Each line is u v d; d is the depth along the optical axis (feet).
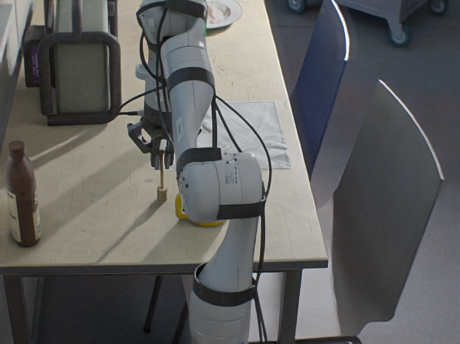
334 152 10.545
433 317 8.358
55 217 5.466
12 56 6.916
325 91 7.471
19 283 5.332
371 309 6.202
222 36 7.462
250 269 4.372
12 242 5.261
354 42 12.832
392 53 12.605
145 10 4.627
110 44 5.972
